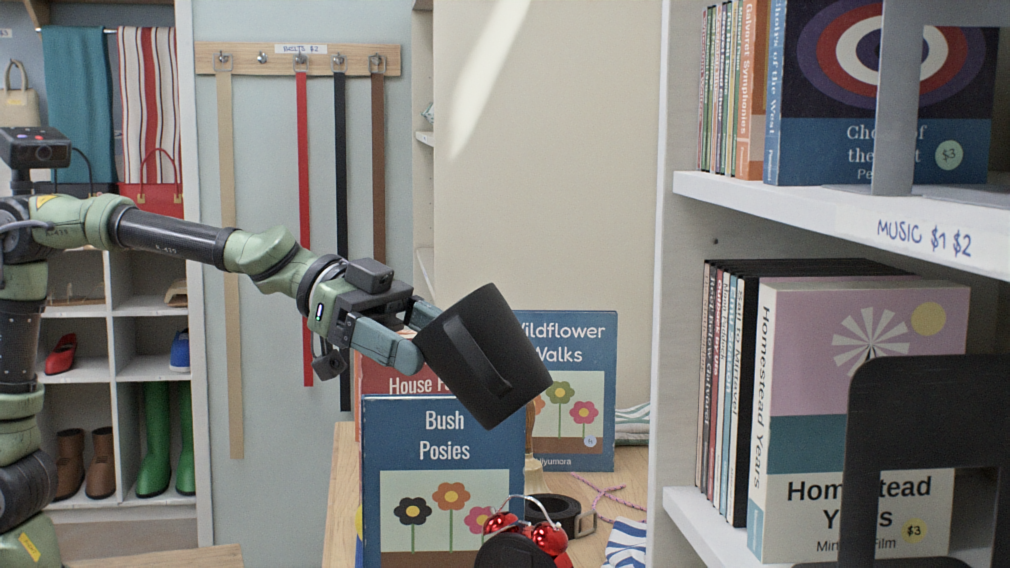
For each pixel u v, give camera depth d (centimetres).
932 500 72.9
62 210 112.4
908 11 57.4
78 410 371.0
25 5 327.7
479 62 183.9
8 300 115.8
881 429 62.8
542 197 189.2
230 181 264.9
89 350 368.1
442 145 185.4
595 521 138.3
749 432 76.9
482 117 185.5
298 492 285.2
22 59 348.7
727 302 78.4
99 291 365.2
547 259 191.2
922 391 62.7
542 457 161.6
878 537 72.9
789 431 70.6
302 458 283.8
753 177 71.5
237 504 283.5
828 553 72.6
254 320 276.1
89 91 337.4
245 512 284.2
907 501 72.7
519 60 184.7
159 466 355.8
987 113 67.4
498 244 189.6
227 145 263.4
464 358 88.3
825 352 70.0
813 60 65.3
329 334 98.7
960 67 66.6
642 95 188.5
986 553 74.2
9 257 113.8
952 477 72.8
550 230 190.4
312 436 283.1
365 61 267.2
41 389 121.4
